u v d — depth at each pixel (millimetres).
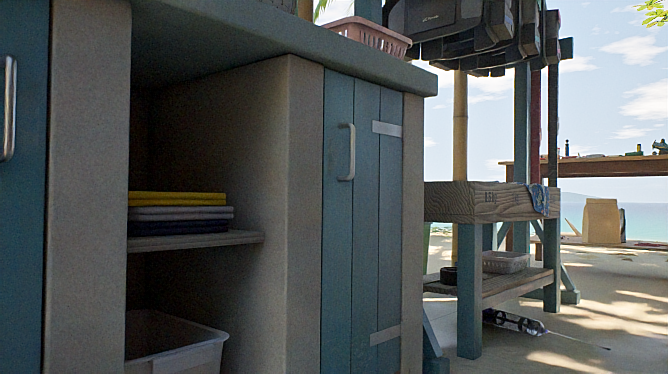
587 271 3499
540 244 4065
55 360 595
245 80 982
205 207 871
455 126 2788
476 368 1449
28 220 577
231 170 1006
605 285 2923
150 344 1104
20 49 571
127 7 666
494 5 1719
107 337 644
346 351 1031
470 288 1533
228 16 759
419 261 1252
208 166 1060
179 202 835
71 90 610
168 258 1158
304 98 930
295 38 871
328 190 989
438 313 2144
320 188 964
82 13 621
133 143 1208
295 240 911
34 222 582
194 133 1098
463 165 2765
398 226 1185
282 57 911
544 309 2206
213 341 889
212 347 875
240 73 994
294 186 909
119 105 657
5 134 526
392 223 1165
